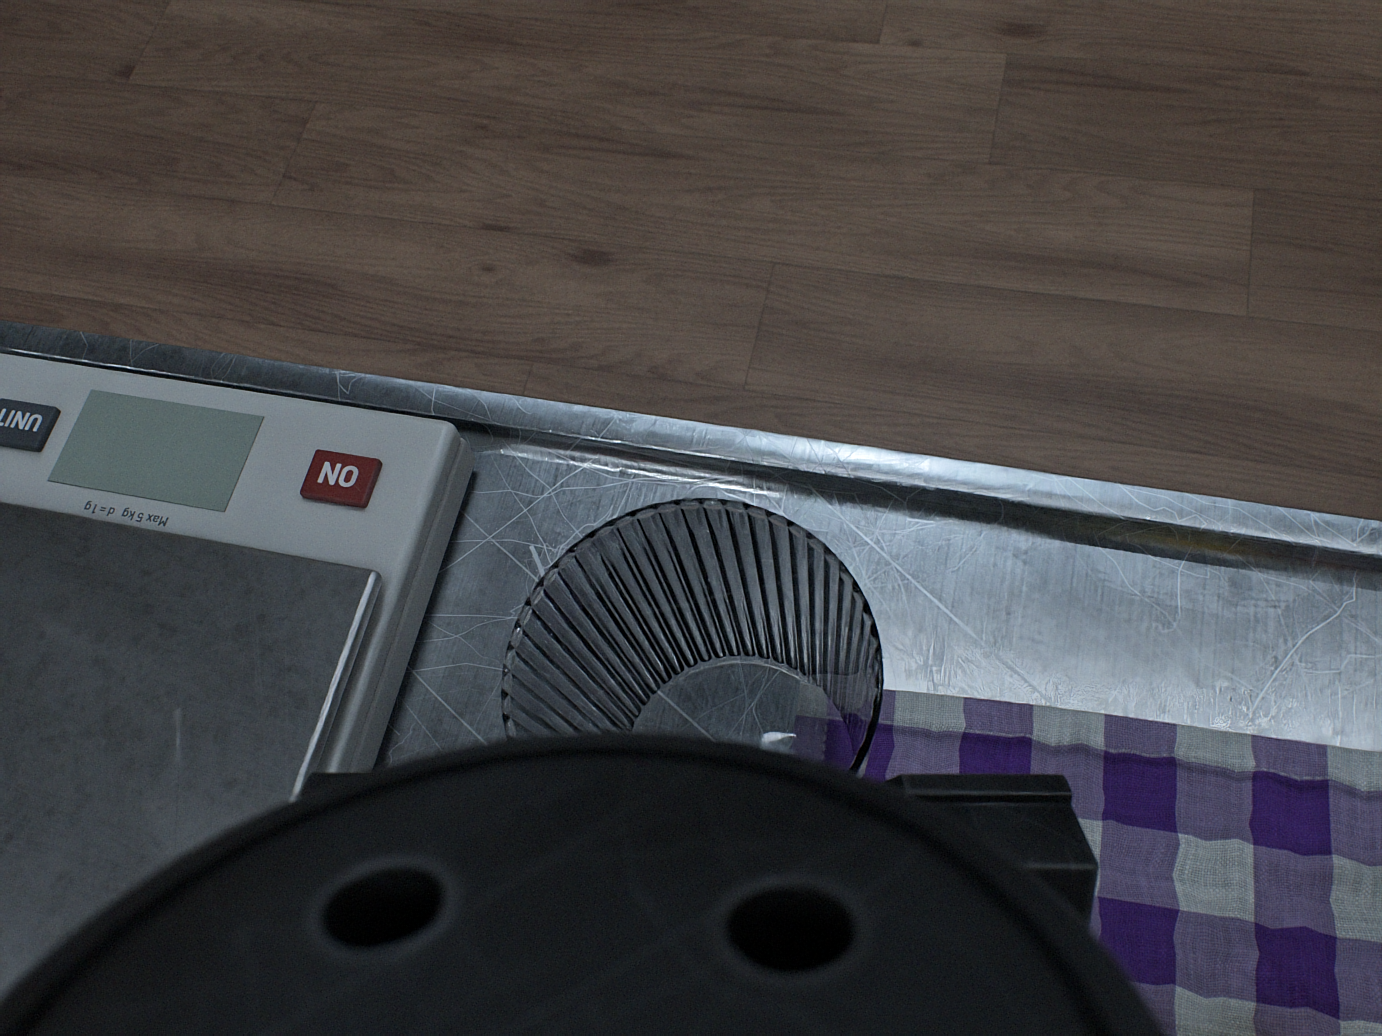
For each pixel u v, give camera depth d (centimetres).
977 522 36.7
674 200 150.9
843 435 134.1
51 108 172.7
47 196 165.6
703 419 137.3
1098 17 154.1
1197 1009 30.4
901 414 134.2
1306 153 141.4
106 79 173.7
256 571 34.9
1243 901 31.3
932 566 36.4
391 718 36.7
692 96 157.7
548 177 155.2
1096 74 150.4
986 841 6.9
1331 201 138.3
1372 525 34.1
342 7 173.4
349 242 155.1
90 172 166.4
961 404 133.7
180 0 178.7
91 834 32.2
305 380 41.1
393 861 7.0
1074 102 149.0
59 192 165.6
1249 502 34.9
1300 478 125.0
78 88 173.7
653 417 38.7
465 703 36.6
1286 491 124.6
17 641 34.9
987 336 136.9
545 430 39.1
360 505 36.2
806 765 7.7
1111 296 136.9
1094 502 35.5
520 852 7.0
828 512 37.6
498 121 160.3
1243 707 33.5
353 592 34.2
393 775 7.8
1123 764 33.2
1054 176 144.8
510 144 158.4
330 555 35.9
